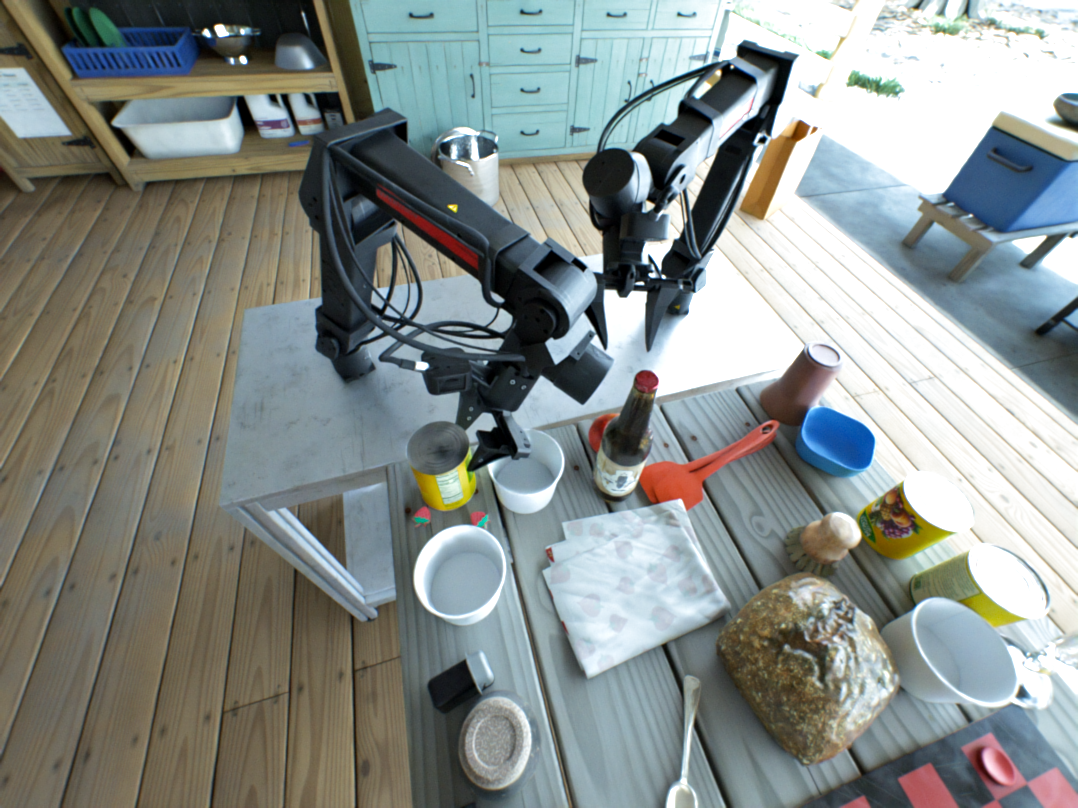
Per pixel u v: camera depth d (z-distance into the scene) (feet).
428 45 7.279
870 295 7.201
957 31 19.086
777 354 2.817
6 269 6.439
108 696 3.440
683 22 8.101
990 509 4.887
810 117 12.044
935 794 1.444
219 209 7.700
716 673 1.632
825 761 1.490
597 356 1.553
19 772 3.146
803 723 1.385
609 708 1.549
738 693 1.597
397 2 6.778
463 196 1.380
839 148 10.842
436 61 7.471
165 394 5.229
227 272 6.667
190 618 3.802
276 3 8.159
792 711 1.401
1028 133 6.317
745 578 1.852
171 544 4.172
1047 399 5.973
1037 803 1.444
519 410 2.430
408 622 1.680
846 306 6.987
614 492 1.928
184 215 7.530
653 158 1.810
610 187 1.643
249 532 4.282
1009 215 6.711
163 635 3.712
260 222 7.527
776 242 8.037
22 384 5.206
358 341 2.269
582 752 1.470
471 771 1.204
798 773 1.466
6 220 7.168
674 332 2.892
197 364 5.536
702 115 1.882
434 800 1.377
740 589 1.823
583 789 1.413
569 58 8.005
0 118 6.932
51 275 6.407
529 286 1.334
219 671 3.580
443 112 8.069
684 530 1.918
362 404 2.397
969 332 6.755
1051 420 5.744
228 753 3.272
